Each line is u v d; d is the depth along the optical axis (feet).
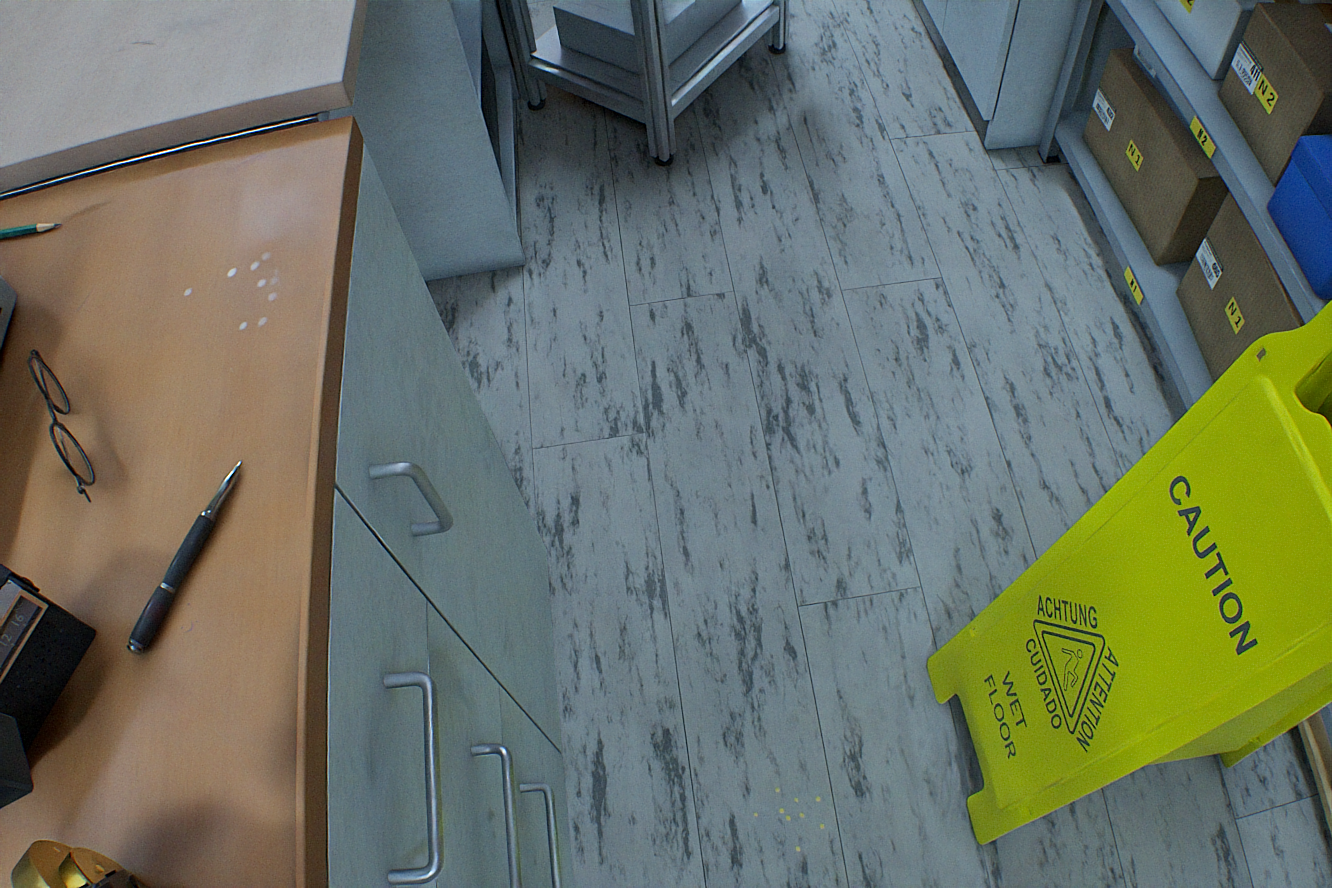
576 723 4.502
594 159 6.414
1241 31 4.022
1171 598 2.647
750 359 5.479
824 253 5.835
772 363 5.454
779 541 4.899
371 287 2.323
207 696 1.573
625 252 5.962
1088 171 5.570
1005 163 6.129
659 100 5.790
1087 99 5.859
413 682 1.979
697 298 5.732
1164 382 5.182
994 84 5.707
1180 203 4.762
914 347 5.434
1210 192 4.642
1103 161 5.520
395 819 1.882
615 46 6.001
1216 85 4.276
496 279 5.938
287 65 2.309
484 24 6.210
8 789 0.894
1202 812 3.988
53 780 1.503
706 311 5.677
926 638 4.571
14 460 1.869
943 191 6.033
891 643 4.575
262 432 1.847
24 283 2.146
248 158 2.279
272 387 1.901
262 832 1.446
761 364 5.456
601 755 4.414
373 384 2.239
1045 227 5.823
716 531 4.957
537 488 5.167
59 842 1.445
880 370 5.373
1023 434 5.092
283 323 1.986
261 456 1.818
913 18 6.990
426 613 2.417
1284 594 2.182
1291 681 2.188
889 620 4.635
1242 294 4.346
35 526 1.779
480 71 5.162
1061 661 3.272
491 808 2.711
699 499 5.058
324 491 1.814
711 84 6.725
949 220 5.903
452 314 5.826
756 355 5.490
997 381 5.276
